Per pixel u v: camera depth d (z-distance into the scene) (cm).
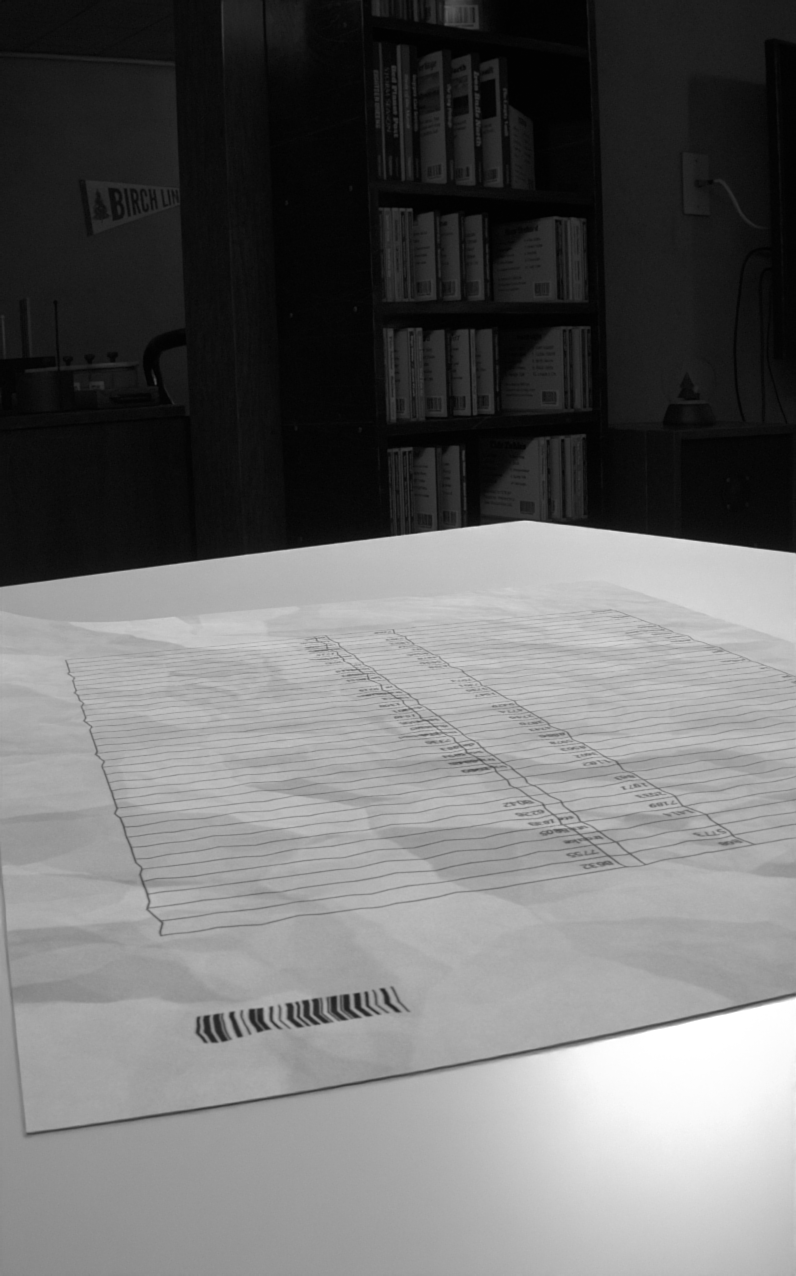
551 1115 19.2
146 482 207.3
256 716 42.3
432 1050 21.2
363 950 25.1
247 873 29.2
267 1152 18.5
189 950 25.3
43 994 23.5
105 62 518.6
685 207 242.4
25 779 36.4
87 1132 19.1
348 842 30.9
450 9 181.8
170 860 30.1
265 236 192.5
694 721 39.8
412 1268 15.8
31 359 241.1
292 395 194.7
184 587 68.2
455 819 32.2
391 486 183.6
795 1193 16.8
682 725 39.5
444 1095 19.9
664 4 233.8
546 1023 22.0
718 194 247.9
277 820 32.6
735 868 28.3
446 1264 15.9
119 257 536.0
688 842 30.0
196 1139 18.9
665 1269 15.5
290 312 192.0
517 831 31.2
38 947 25.5
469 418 188.2
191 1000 23.2
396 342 184.5
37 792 35.2
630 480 208.0
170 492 209.9
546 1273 15.6
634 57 231.1
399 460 184.0
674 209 241.6
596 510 205.8
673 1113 19.1
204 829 32.1
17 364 239.7
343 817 32.6
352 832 31.6
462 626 55.3
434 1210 17.0
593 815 32.1
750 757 36.0
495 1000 22.9
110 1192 17.5
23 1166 18.1
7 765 37.8
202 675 48.2
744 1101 19.2
